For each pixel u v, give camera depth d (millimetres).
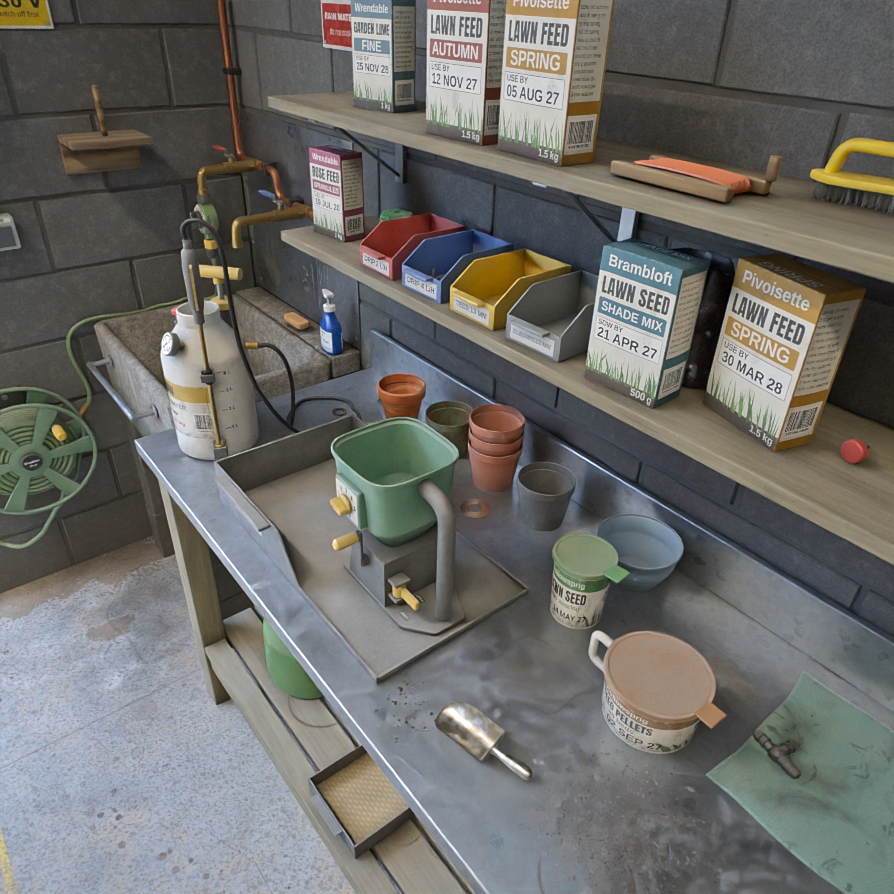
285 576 1221
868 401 939
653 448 1256
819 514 772
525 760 946
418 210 1571
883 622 1021
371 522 1070
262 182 2116
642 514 1295
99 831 1691
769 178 801
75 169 1918
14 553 2299
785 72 891
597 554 1112
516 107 956
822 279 795
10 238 1859
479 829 866
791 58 881
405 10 1217
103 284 2107
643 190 829
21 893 1572
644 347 919
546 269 1237
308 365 1895
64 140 1818
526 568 1262
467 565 1256
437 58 1042
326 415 1690
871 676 1036
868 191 773
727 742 978
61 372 2143
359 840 1447
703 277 878
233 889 1592
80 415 2187
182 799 1763
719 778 931
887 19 791
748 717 1013
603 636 1039
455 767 934
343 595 1185
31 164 1864
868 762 958
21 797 1755
